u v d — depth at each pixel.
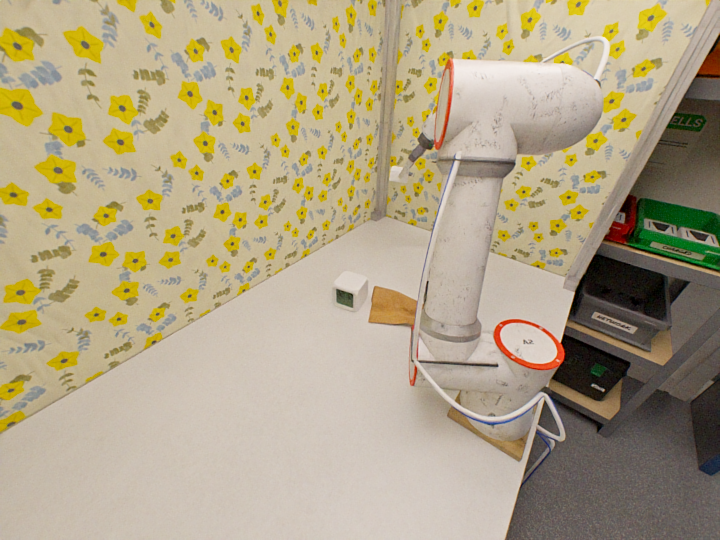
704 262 0.973
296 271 1.077
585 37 0.793
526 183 1.036
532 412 0.627
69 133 0.524
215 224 0.807
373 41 1.021
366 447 0.605
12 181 0.492
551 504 1.221
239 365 0.751
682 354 1.096
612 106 0.823
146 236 0.683
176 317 0.816
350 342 0.822
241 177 0.817
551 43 0.837
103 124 0.555
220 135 0.731
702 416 1.464
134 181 0.626
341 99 1.003
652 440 1.443
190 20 0.601
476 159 0.413
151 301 0.746
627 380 1.711
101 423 0.625
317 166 1.028
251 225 0.901
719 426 1.333
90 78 0.520
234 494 0.534
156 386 0.697
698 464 1.350
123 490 0.533
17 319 0.560
